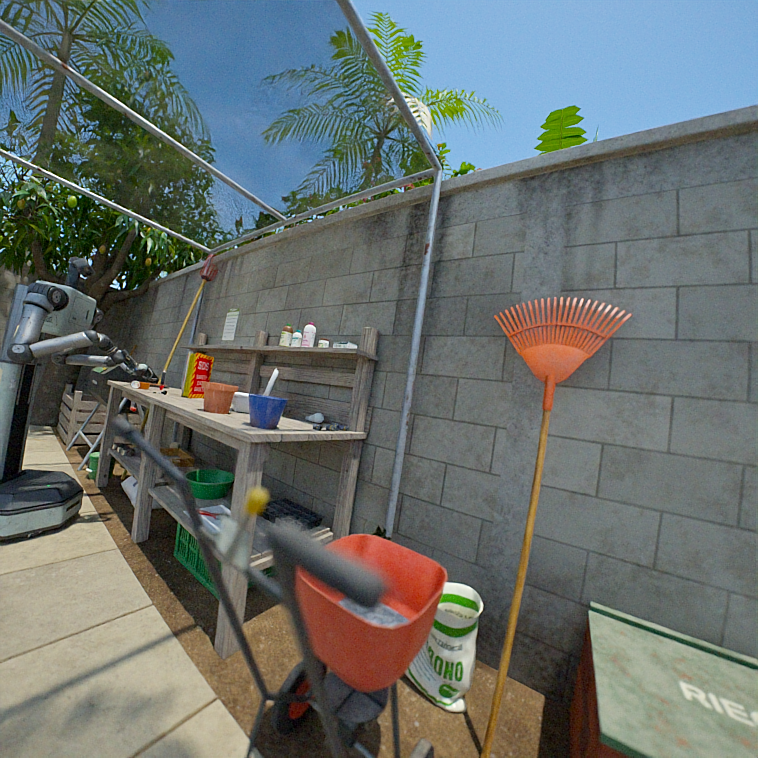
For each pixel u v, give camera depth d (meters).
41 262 3.071
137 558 1.397
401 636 0.545
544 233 1.225
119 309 4.695
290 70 1.097
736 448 0.813
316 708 0.756
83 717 0.676
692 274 0.928
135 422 3.383
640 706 0.576
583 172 1.164
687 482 0.868
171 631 1.021
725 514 0.805
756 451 0.787
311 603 0.616
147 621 1.035
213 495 1.582
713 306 0.887
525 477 1.142
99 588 1.137
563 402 1.106
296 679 0.759
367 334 1.565
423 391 1.441
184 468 2.018
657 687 0.628
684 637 0.792
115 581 1.200
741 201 0.870
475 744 0.792
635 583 0.899
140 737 0.666
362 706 0.655
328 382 1.745
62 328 1.448
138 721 0.701
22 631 0.862
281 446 1.951
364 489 1.546
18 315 1.369
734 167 0.888
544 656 1.002
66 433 2.905
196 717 0.746
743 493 0.790
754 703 0.587
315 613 0.609
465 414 1.313
